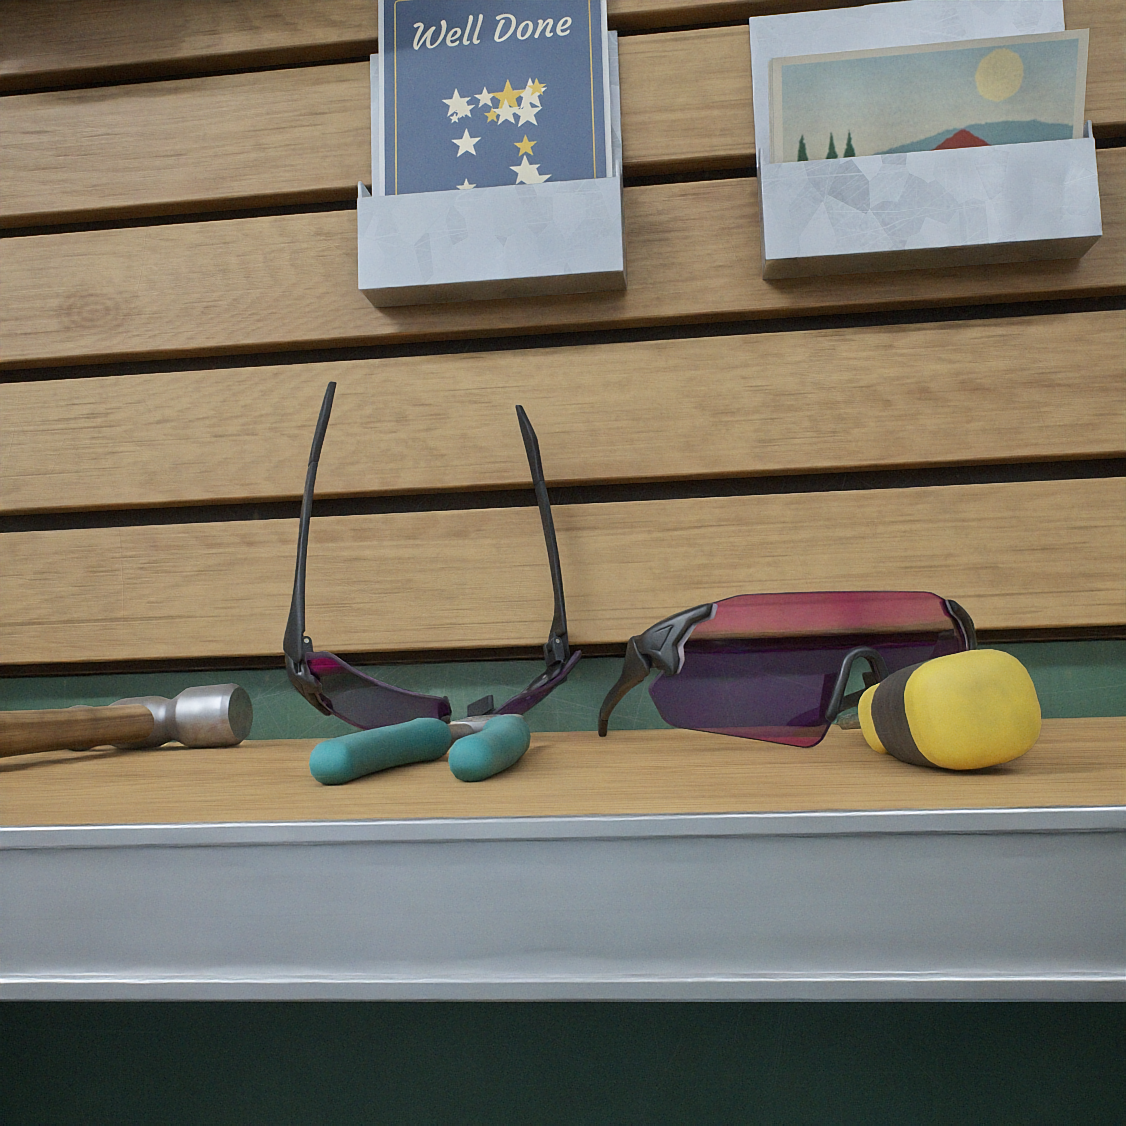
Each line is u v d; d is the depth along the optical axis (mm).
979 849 217
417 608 604
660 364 601
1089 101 588
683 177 628
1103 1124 557
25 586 631
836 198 568
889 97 560
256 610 614
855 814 217
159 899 235
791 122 568
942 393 583
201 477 625
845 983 214
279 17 647
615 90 616
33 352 644
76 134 655
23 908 238
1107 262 579
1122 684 576
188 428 629
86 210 651
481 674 615
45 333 645
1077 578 566
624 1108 584
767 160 603
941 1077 568
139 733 540
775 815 219
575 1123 586
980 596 571
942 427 581
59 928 237
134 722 534
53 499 634
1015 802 232
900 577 576
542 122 610
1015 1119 562
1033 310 599
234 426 626
